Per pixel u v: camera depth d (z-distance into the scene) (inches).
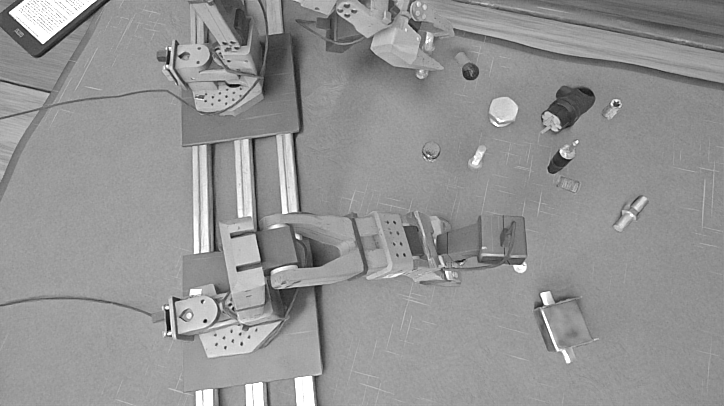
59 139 27.05
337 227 15.44
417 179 25.40
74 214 25.58
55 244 25.10
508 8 28.54
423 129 26.30
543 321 21.90
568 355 21.71
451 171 25.46
